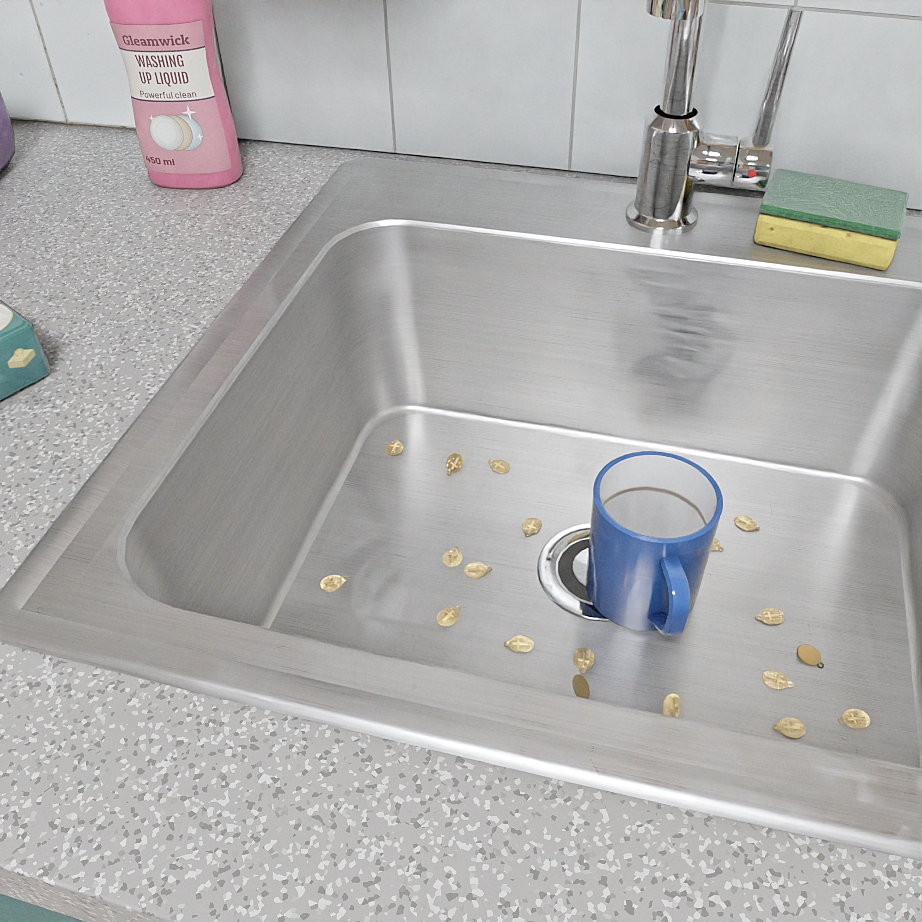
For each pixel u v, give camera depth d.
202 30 0.654
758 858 0.333
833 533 0.675
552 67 0.686
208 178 0.726
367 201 0.707
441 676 0.392
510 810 0.350
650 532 0.652
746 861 0.333
